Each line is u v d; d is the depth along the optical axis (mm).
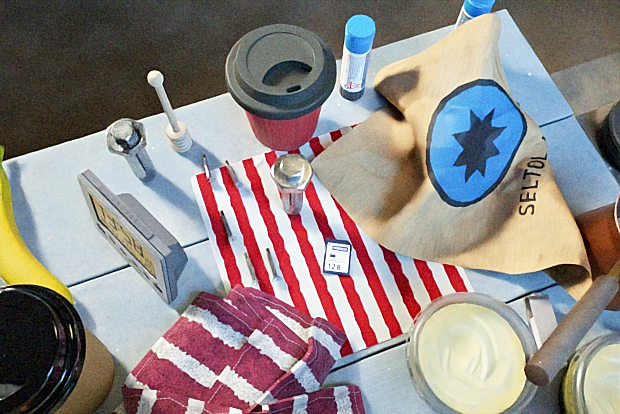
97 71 1486
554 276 470
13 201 514
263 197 515
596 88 1464
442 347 423
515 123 494
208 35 1535
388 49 584
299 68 455
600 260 439
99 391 418
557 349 330
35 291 361
